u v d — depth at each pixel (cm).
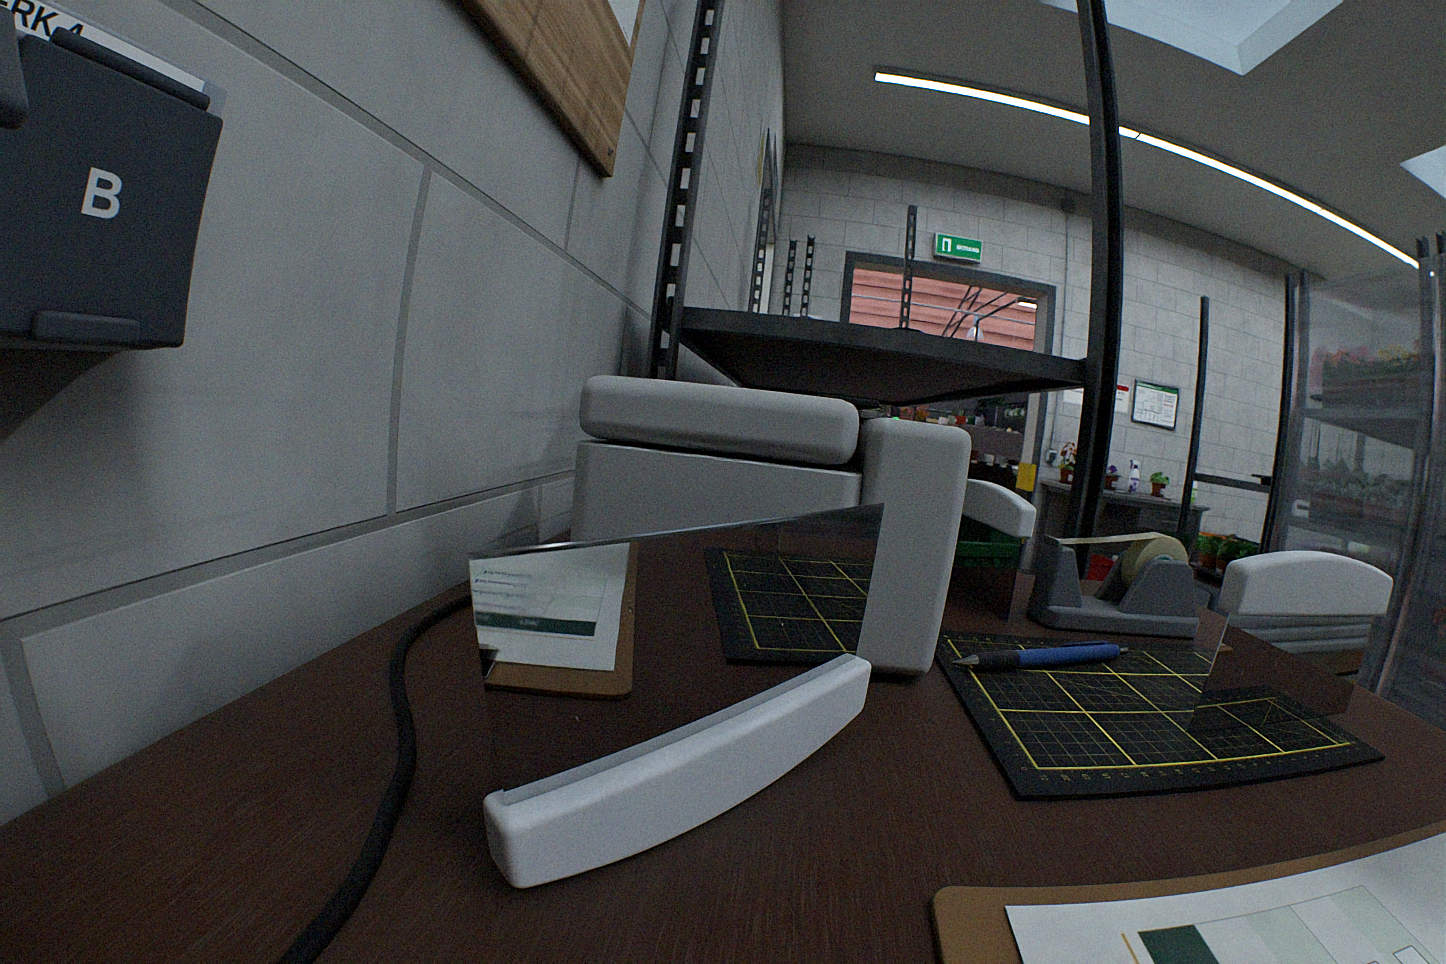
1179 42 164.9
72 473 9.7
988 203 355.5
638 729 13.4
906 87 270.9
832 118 322.9
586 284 50.7
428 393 29.2
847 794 17.2
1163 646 31.4
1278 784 14.9
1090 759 18.5
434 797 14.1
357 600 24.6
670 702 14.1
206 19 10.0
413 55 20.8
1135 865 12.4
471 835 12.9
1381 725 17.3
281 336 18.0
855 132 337.0
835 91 289.3
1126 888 11.3
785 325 62.8
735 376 155.2
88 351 9.6
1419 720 16.6
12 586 7.7
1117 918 10.1
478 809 14.1
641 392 25.7
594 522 26.6
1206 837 13.0
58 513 9.3
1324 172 194.7
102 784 8.9
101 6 6.3
